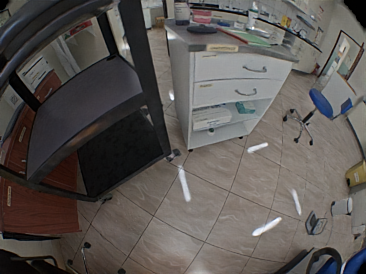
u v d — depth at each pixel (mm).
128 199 846
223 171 905
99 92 398
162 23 3096
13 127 307
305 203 672
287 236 581
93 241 674
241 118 739
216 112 679
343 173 653
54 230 432
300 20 784
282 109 1171
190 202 820
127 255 641
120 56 534
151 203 829
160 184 891
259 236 641
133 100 353
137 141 840
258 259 547
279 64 350
